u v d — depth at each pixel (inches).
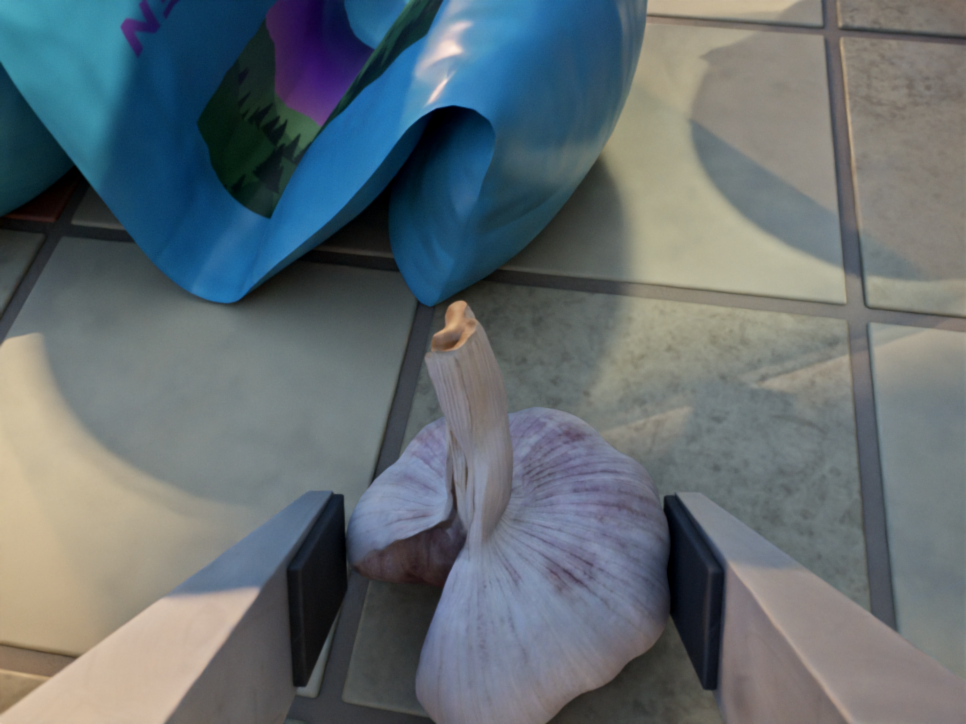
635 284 7.59
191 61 6.44
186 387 7.14
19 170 7.05
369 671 5.85
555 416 5.41
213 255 7.68
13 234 8.15
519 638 4.48
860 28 9.35
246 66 7.35
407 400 7.04
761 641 3.71
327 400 7.02
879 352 7.07
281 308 7.55
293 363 7.23
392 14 9.58
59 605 6.17
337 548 5.36
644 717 5.62
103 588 6.23
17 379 7.25
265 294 7.64
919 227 7.77
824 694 2.99
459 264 6.60
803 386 6.93
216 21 6.57
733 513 6.36
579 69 5.70
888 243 7.68
